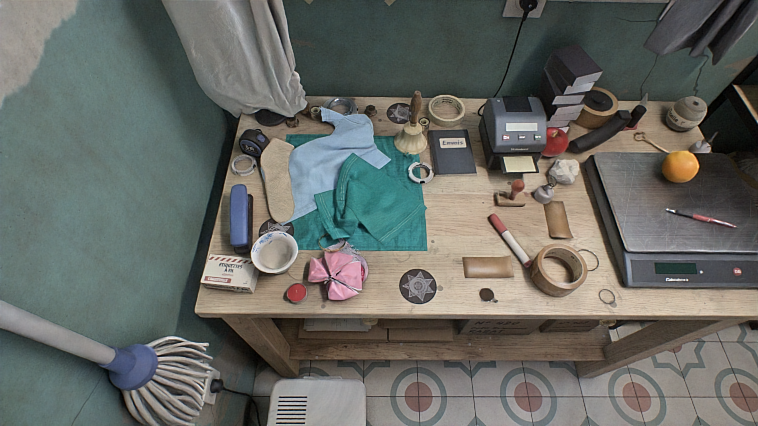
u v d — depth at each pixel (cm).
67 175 56.6
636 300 82.0
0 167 46.4
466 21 92.1
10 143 47.6
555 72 94.3
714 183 90.8
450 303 80.9
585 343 137.0
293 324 138.2
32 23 50.5
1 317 41.2
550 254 84.9
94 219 62.2
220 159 113.8
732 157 118.4
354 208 88.1
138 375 63.3
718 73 104.6
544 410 146.3
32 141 50.7
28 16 49.9
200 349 84.8
